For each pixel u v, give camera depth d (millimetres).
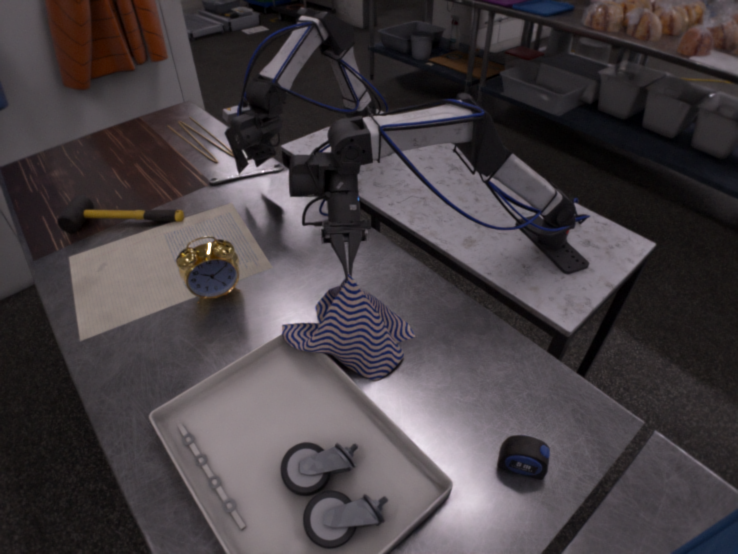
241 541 623
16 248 2139
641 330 2020
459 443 731
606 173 2987
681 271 2295
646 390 1794
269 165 1366
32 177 1359
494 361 846
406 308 945
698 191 2836
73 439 1669
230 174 1334
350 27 1110
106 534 1423
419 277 1011
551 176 2959
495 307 2139
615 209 2692
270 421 760
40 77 1844
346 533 605
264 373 830
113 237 1131
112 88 2068
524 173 890
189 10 6019
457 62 3640
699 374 1839
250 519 645
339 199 805
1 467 1577
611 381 1831
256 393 799
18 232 1156
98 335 901
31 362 1930
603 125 2846
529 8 2742
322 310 941
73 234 1142
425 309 942
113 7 1764
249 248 1089
